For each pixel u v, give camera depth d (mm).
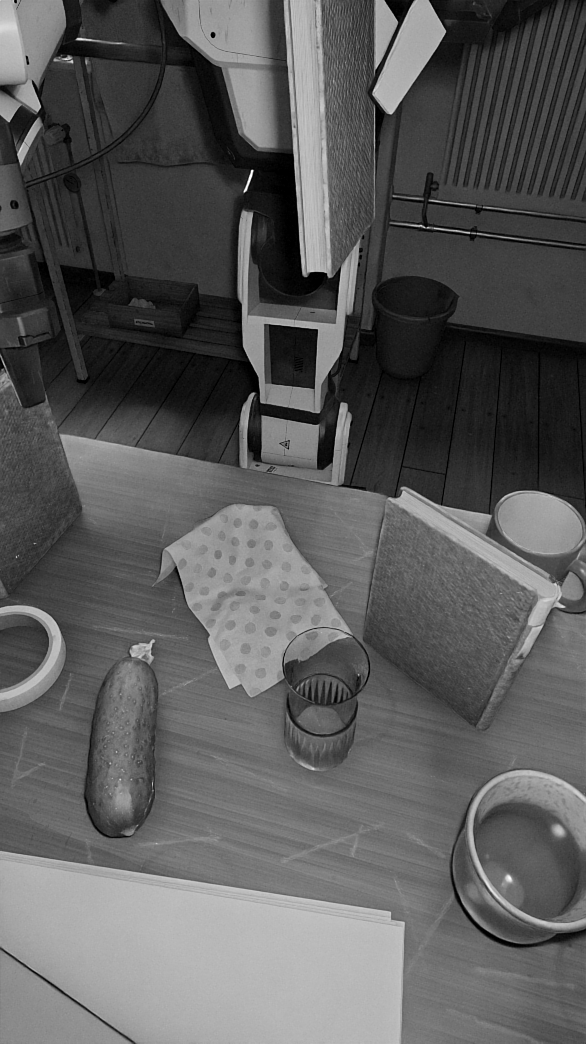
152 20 1649
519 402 2337
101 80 1786
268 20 662
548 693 575
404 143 2162
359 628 616
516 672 482
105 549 674
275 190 858
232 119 768
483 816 411
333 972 428
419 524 459
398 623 547
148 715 519
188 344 2192
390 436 2195
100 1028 386
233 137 785
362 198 445
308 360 1094
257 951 435
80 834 489
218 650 594
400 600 526
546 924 354
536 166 2030
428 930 452
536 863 452
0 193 470
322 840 490
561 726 555
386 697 569
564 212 2096
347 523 705
